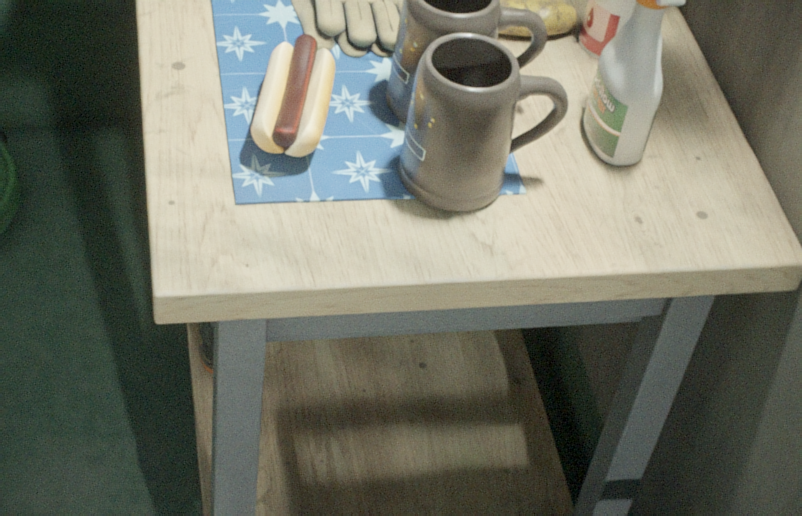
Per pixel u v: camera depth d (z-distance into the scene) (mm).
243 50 1337
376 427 1809
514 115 1169
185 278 1123
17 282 2242
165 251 1142
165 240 1151
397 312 1262
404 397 1849
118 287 2259
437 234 1192
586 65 1386
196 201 1187
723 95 1379
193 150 1233
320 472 1749
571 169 1271
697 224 1238
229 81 1301
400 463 1773
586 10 1387
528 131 1218
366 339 1914
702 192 1270
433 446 1797
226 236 1162
